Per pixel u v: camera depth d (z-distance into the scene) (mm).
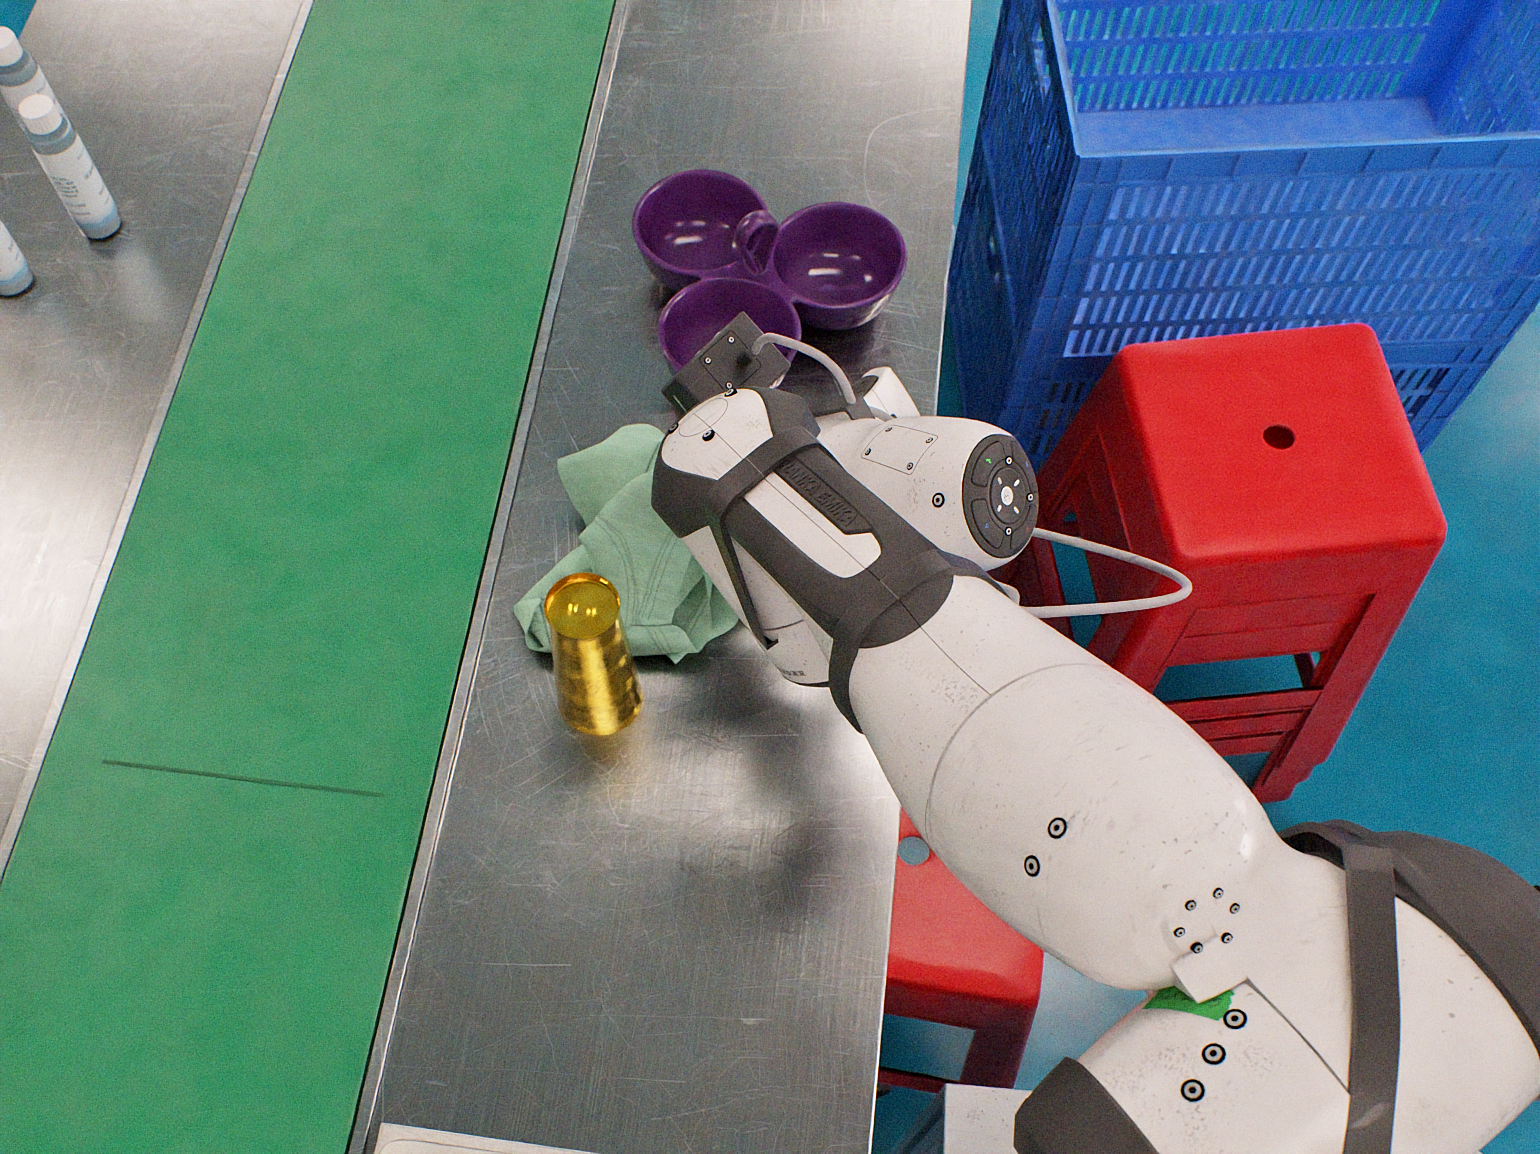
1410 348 1749
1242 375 1429
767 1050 976
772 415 722
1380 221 1554
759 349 850
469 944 1011
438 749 1071
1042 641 582
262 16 1400
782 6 1391
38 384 1221
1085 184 1486
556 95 1346
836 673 620
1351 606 1452
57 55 1384
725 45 1371
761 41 1372
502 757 1070
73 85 1367
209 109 1350
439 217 1287
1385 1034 469
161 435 1194
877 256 1223
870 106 1334
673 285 1207
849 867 1028
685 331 1196
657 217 1237
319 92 1354
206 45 1386
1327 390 1420
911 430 794
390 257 1269
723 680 1092
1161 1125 481
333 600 1126
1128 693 543
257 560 1142
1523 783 1866
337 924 1017
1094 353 1742
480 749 1073
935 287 1245
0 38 1203
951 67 1353
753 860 1032
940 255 1259
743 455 710
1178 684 1935
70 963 1009
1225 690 1930
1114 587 1521
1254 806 501
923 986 1311
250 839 1045
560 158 1313
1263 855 498
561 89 1349
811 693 1086
